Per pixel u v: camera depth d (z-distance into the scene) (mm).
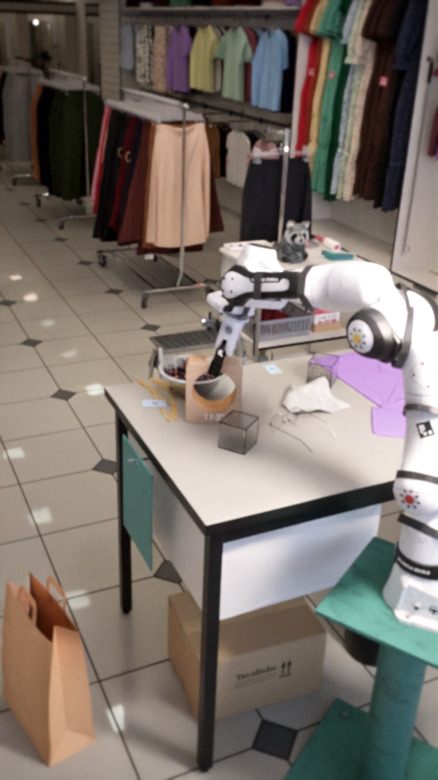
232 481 1818
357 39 5137
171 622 2350
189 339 3724
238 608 1914
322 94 5801
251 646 2167
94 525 3059
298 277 1642
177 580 2775
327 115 5709
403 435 2051
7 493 3242
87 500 3216
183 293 5736
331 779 2049
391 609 1698
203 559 1859
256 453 1941
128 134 5294
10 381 4240
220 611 1891
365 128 5315
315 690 2326
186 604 2313
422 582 1638
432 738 2194
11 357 4539
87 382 4264
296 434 2040
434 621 1654
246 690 2212
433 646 1600
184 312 5359
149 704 2268
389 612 1689
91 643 2480
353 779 2051
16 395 4085
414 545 1618
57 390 4159
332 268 1617
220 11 7908
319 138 5841
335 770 2074
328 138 5748
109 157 5636
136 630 2540
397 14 4752
